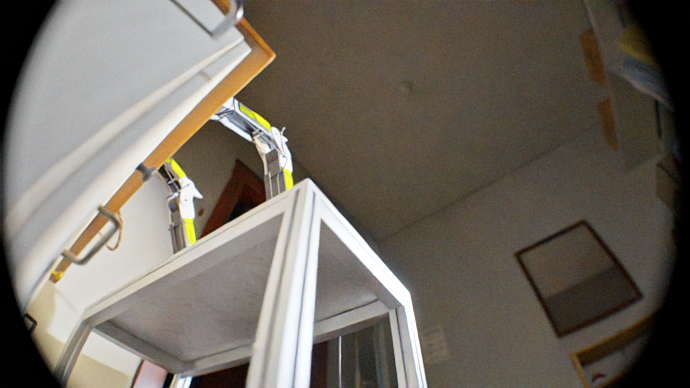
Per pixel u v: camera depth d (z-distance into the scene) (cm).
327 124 273.9
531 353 189.6
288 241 40.6
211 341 82.0
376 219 345.2
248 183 211.5
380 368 191.3
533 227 250.5
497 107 263.6
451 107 264.2
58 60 16.1
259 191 217.4
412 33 227.6
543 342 189.1
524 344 196.4
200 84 28.9
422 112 267.2
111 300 66.8
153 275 61.0
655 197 192.3
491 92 255.4
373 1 214.0
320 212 48.3
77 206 14.0
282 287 33.5
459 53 236.1
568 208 239.4
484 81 249.6
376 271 58.3
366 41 231.4
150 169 47.4
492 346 209.8
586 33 181.1
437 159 296.8
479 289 246.7
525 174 292.0
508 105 262.3
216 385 237.6
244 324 75.6
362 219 345.2
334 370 187.2
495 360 201.9
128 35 22.8
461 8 215.6
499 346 206.6
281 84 251.7
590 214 223.0
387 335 220.8
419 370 54.2
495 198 297.7
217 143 208.5
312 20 222.0
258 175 230.3
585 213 226.5
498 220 278.8
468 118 270.5
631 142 205.0
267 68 243.5
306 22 222.8
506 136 281.1
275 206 49.9
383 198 326.5
